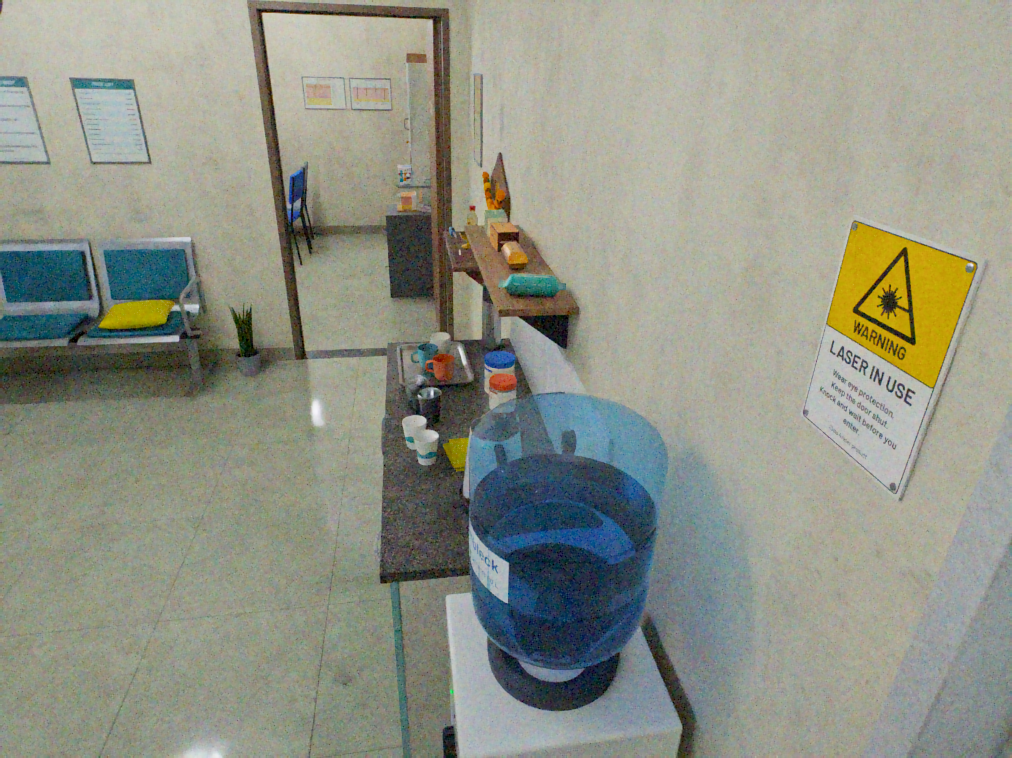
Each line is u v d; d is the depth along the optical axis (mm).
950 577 490
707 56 851
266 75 3632
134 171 3688
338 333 4782
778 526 736
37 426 3484
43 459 3204
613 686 988
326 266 6328
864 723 607
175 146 3665
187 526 2776
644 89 1075
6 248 3713
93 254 3849
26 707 1990
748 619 814
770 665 767
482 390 2157
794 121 670
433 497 1618
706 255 881
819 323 645
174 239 3851
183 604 2380
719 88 824
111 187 3705
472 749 891
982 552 461
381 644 2241
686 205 936
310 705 2022
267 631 2278
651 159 1059
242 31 3473
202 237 3905
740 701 845
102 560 2576
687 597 999
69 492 2968
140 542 2677
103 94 3493
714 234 855
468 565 1403
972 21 458
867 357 574
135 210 3779
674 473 1026
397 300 5479
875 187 560
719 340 856
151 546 2657
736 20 775
